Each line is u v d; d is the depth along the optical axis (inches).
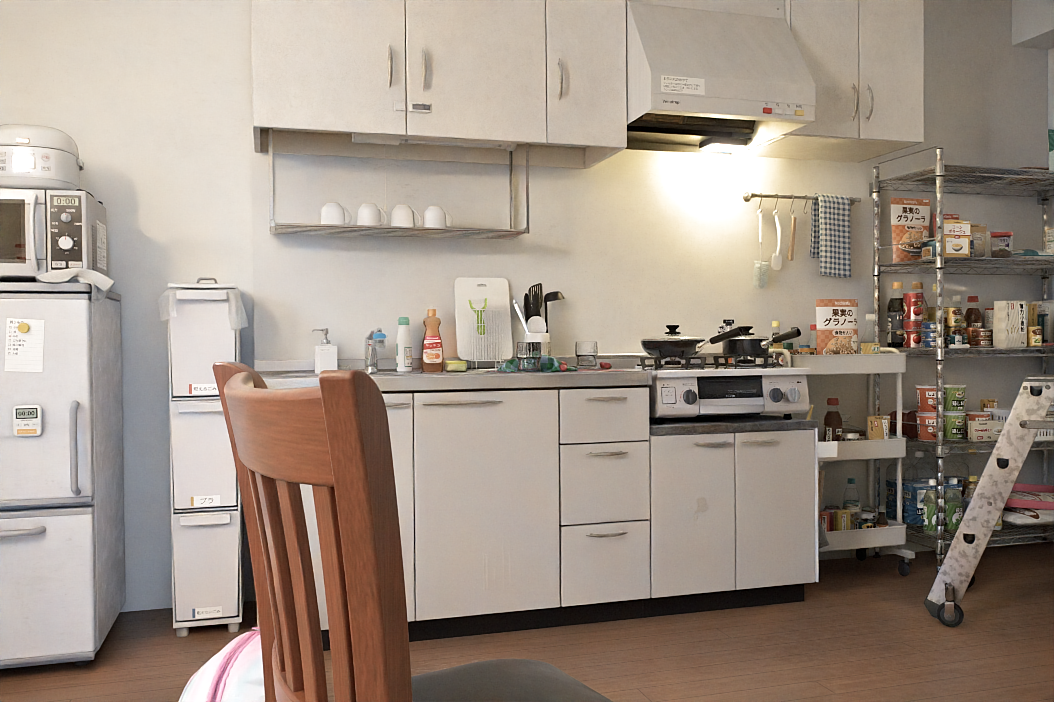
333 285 118.85
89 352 93.85
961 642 101.95
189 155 117.98
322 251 118.38
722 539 112.16
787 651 99.50
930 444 130.21
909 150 144.20
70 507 94.09
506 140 110.31
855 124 124.32
